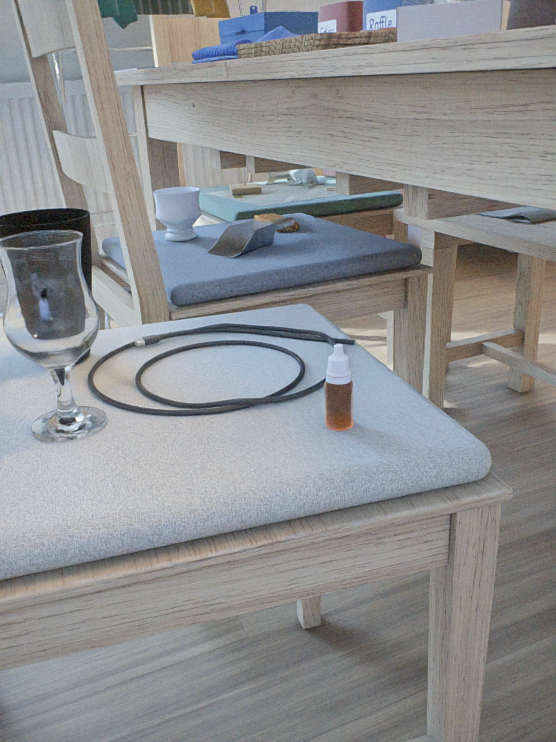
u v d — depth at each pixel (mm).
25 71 2403
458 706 600
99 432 575
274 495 487
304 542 491
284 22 1315
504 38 447
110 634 484
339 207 1587
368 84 686
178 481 499
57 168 1221
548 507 1303
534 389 1779
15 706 937
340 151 757
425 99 614
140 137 1420
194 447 544
